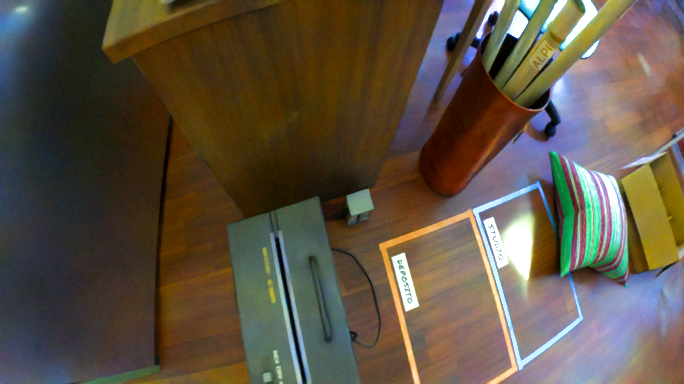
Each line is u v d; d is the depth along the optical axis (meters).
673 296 0.809
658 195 0.720
